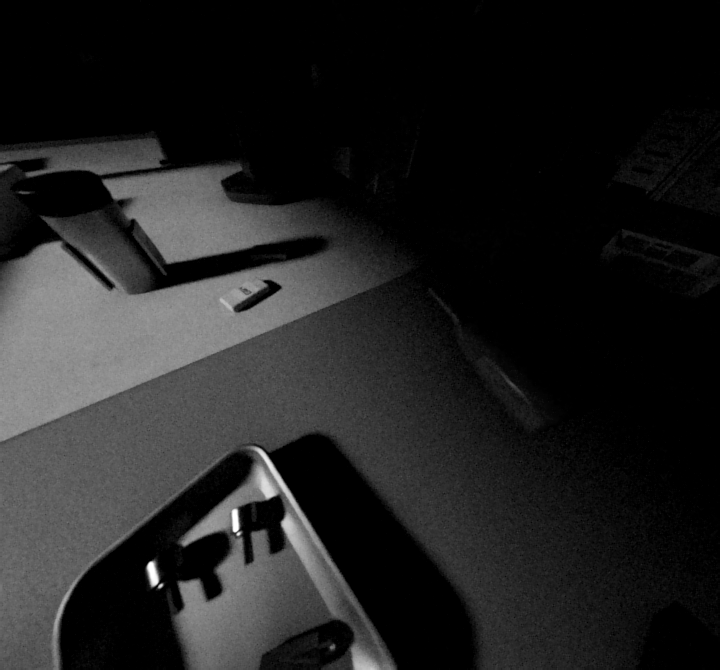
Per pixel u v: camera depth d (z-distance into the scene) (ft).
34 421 0.446
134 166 1.965
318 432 0.436
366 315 0.637
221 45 8.699
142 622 0.279
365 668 0.258
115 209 0.576
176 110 9.279
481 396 0.488
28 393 0.482
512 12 11.161
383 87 4.798
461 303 0.675
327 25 4.068
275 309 0.655
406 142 5.973
